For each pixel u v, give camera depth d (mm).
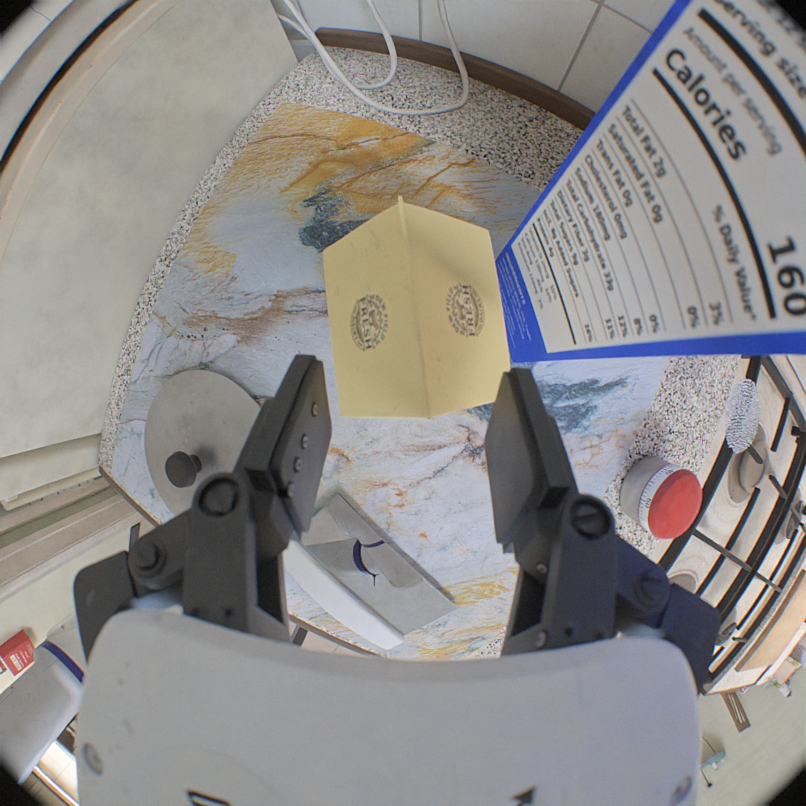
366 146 237
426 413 108
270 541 64
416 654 278
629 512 237
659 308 71
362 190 241
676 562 301
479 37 170
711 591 302
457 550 264
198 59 133
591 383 246
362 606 261
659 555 301
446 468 258
